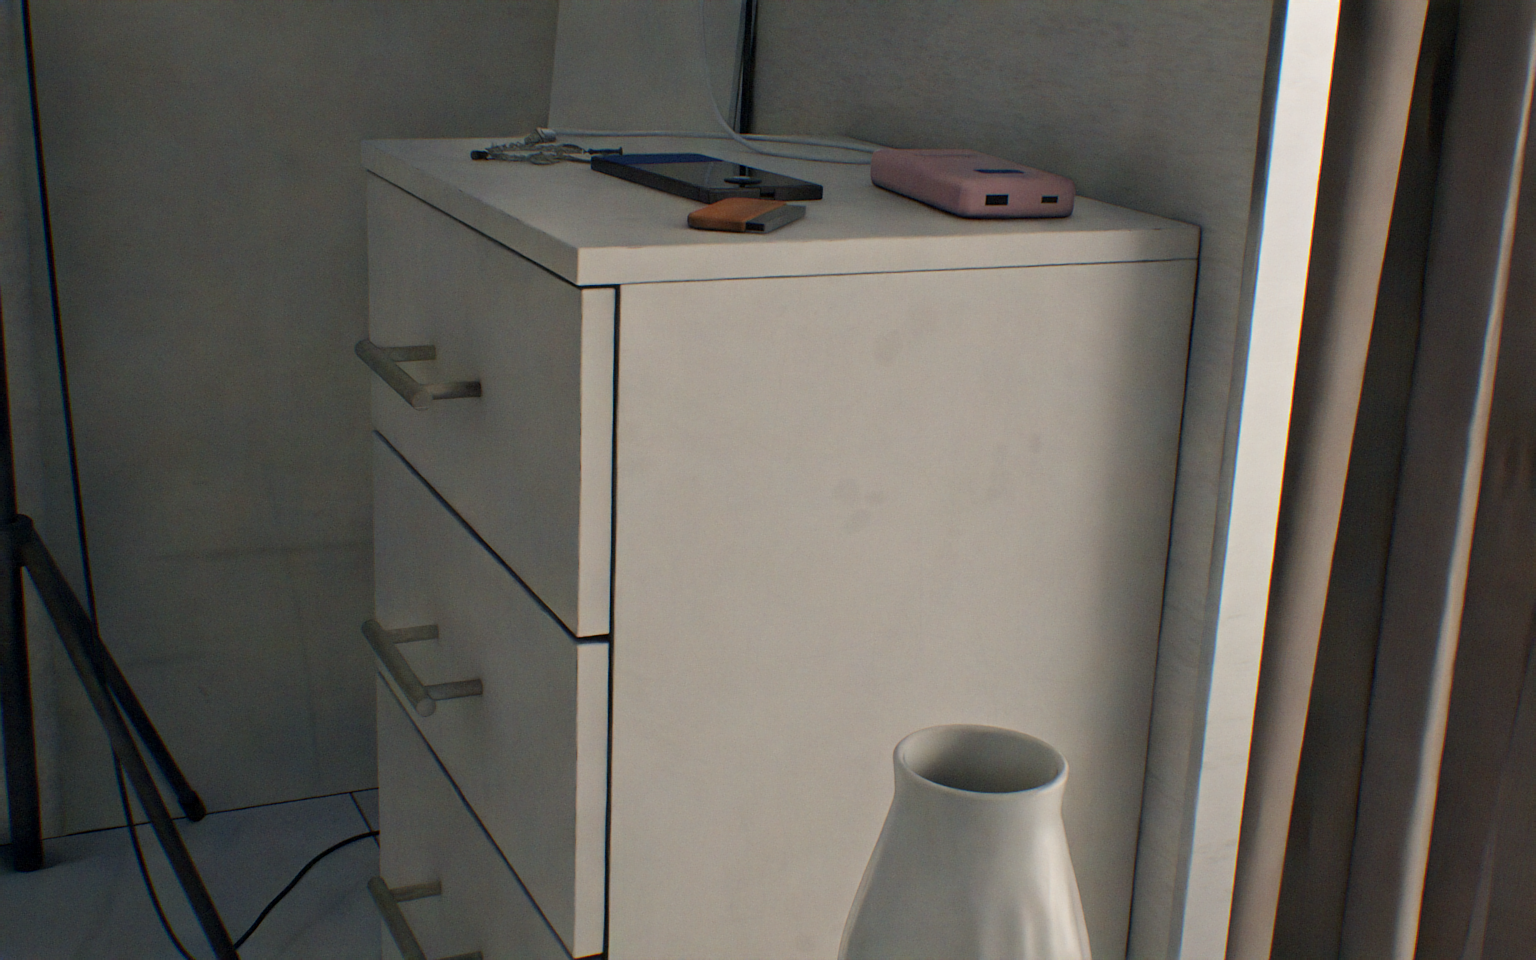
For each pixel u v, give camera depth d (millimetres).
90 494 1915
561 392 944
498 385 1041
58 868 1933
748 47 1446
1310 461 1069
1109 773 1127
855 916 883
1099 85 1125
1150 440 1071
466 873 1195
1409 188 1098
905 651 1040
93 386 1887
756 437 964
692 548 966
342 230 1949
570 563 954
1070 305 1023
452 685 1117
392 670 1140
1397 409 1134
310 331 1964
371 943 1818
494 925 1144
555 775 1007
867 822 1061
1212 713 1081
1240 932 1157
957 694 1063
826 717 1030
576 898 996
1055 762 873
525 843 1069
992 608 1057
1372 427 1141
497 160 1197
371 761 2126
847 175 1196
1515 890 1268
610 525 945
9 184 1720
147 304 1887
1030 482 1044
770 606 995
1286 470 1075
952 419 1011
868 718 1042
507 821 1099
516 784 1076
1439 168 1071
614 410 932
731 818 1021
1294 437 1068
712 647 987
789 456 975
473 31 1950
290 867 1955
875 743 1048
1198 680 1082
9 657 1587
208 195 1883
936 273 982
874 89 1377
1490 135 1034
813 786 1039
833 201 1082
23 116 1792
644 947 1021
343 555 2046
